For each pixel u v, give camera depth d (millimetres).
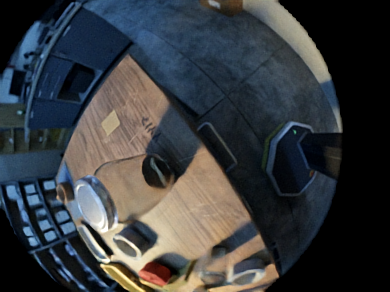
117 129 335
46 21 1949
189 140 262
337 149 163
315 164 408
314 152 392
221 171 239
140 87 303
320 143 321
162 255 301
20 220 603
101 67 1373
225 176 237
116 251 391
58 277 475
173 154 277
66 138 2093
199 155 255
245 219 215
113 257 410
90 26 786
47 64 771
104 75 1592
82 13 588
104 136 357
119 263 400
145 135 301
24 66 4622
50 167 1757
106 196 127
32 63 2049
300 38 411
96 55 1168
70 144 454
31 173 1317
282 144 645
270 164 696
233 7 732
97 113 369
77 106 1615
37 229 856
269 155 740
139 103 305
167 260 295
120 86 329
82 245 1324
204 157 252
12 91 724
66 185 453
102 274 1064
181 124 268
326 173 282
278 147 660
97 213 122
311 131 514
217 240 238
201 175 255
